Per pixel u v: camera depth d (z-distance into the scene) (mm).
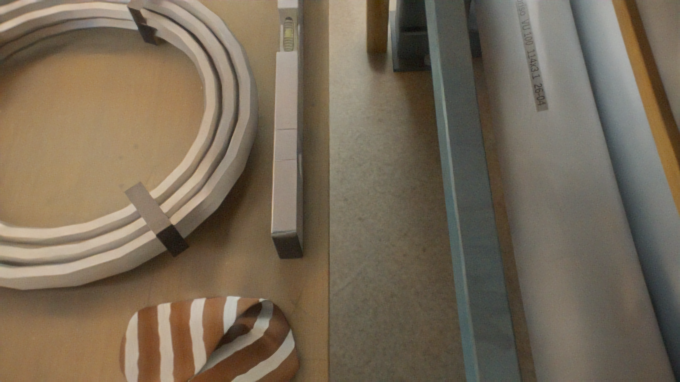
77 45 615
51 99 583
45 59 607
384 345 666
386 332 673
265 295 479
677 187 297
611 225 545
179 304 466
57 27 599
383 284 700
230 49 556
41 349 465
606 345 491
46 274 455
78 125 567
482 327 383
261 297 478
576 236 538
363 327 676
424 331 672
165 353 455
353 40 888
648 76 325
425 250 720
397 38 844
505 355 374
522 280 573
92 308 479
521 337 666
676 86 297
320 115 564
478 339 380
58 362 460
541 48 644
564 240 541
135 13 575
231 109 525
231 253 498
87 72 598
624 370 480
